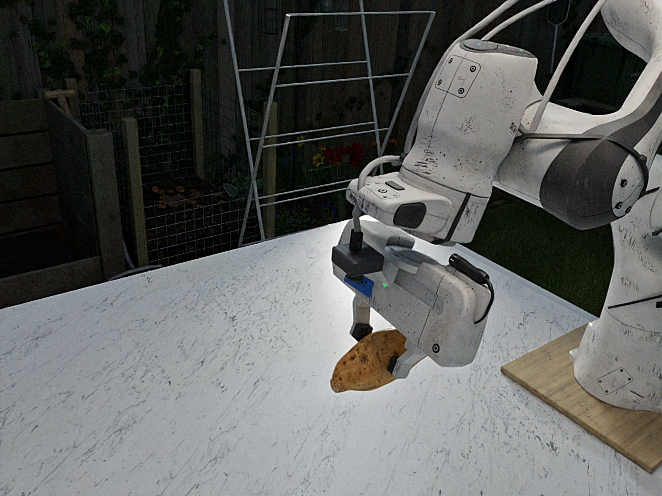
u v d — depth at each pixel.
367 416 0.980
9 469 0.846
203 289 1.289
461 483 0.871
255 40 3.416
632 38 0.647
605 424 0.978
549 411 1.016
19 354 1.065
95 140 2.288
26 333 1.119
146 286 1.286
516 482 0.878
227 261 1.402
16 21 2.700
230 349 1.113
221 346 1.119
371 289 0.637
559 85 5.263
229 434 0.928
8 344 1.088
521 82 0.537
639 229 0.940
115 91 3.013
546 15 4.736
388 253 0.603
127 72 3.060
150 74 3.123
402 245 0.645
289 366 1.080
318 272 1.382
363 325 0.666
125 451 0.886
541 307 1.305
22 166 2.945
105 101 3.004
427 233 0.566
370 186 0.559
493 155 0.553
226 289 1.295
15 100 2.746
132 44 3.030
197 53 3.229
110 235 2.471
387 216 0.533
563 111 0.582
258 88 3.530
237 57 3.392
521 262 3.333
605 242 3.614
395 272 0.595
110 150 2.336
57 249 2.833
